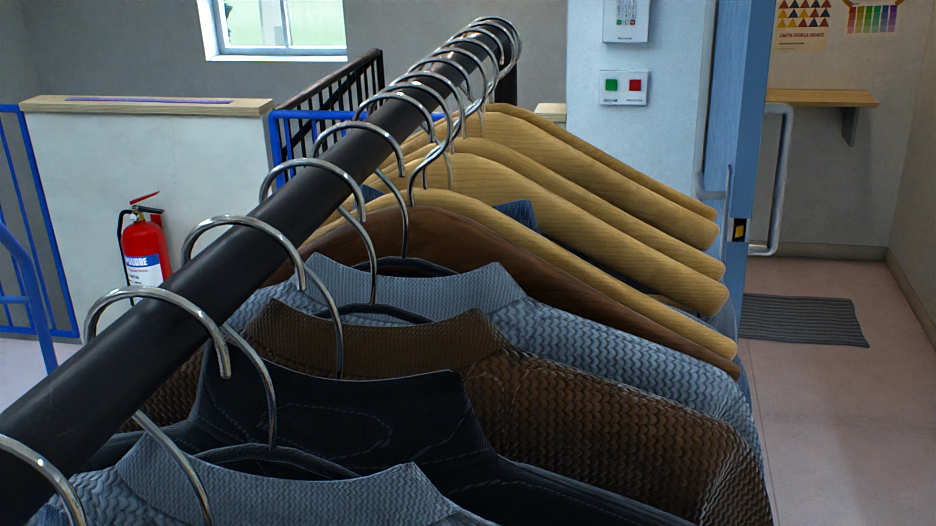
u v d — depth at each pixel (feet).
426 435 1.384
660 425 1.553
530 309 1.751
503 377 1.560
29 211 17.687
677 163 8.305
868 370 10.100
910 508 7.902
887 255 12.709
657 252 2.202
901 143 12.137
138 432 1.564
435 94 1.747
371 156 1.439
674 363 1.726
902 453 8.648
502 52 2.360
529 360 1.572
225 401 1.466
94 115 9.518
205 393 1.480
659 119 8.166
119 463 1.275
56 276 18.614
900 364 10.197
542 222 2.220
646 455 1.566
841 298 11.746
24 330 11.109
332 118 8.949
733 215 5.482
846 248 12.907
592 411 1.556
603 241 2.202
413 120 1.674
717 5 7.783
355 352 1.600
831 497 8.079
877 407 9.401
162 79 17.120
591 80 8.151
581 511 1.387
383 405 1.383
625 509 1.393
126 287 0.874
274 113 9.061
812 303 11.671
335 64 16.210
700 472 1.551
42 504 0.686
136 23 16.736
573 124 8.365
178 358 0.870
